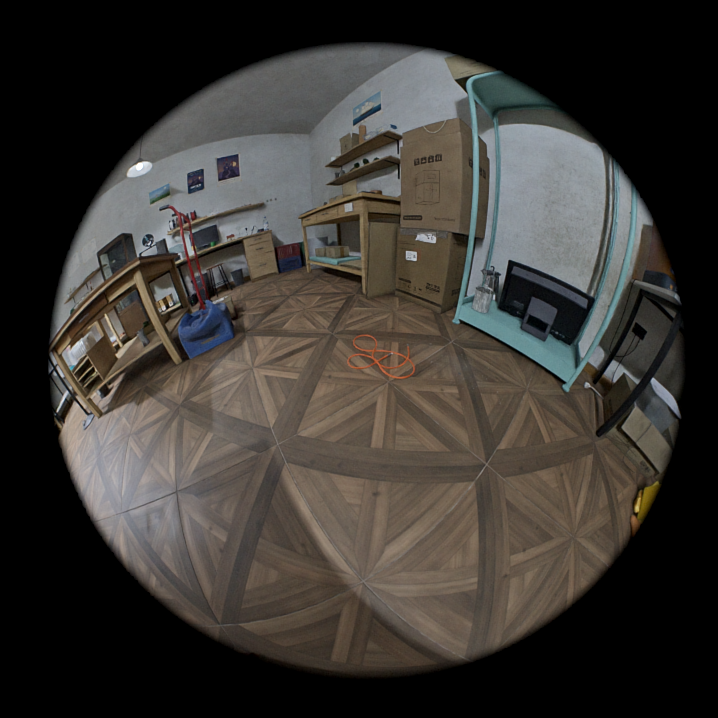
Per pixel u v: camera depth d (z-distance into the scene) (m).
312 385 0.727
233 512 0.323
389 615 0.142
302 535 0.312
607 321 0.328
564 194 0.361
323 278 2.068
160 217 1.046
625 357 0.385
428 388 0.699
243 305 1.576
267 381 0.745
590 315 0.543
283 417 0.604
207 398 0.653
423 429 0.562
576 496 0.241
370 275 1.286
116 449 0.286
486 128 0.400
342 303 1.384
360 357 0.862
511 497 0.338
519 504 0.313
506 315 0.945
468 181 0.616
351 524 0.346
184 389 0.687
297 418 0.603
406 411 0.621
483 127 0.407
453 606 0.135
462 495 0.380
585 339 0.653
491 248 0.956
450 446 0.505
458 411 0.605
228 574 0.168
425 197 0.827
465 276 0.904
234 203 1.800
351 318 1.174
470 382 0.711
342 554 0.281
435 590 0.185
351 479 0.445
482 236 0.955
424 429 0.561
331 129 1.261
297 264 2.789
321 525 0.340
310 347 0.935
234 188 1.629
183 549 0.164
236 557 0.219
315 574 0.231
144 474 0.290
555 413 0.524
